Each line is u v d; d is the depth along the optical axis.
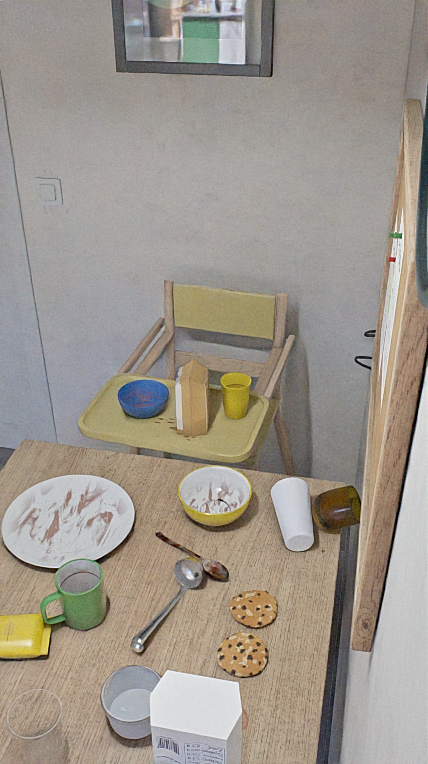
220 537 1.404
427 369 0.543
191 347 2.322
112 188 2.082
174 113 1.925
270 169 1.953
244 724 1.070
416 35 1.404
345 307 2.130
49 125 2.017
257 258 2.105
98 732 1.058
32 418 2.720
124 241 2.167
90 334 2.379
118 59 1.852
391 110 1.804
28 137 2.050
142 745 1.041
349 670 1.209
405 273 0.690
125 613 1.247
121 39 1.822
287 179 1.958
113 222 2.140
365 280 2.070
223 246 2.107
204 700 0.894
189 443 1.642
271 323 2.016
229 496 1.484
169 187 2.043
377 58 1.744
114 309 2.306
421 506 0.479
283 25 1.749
